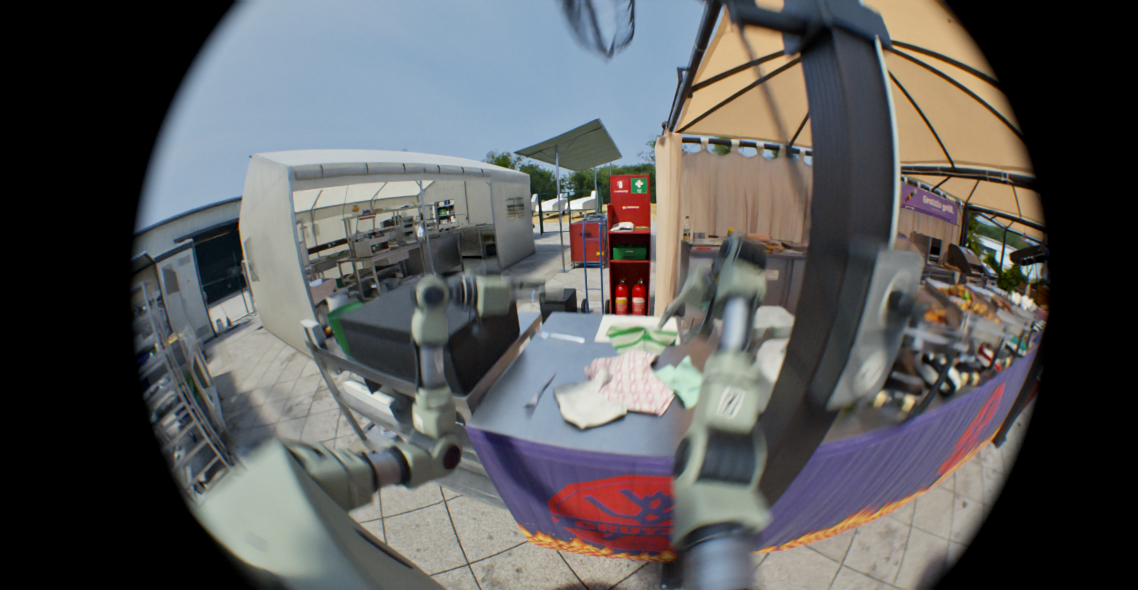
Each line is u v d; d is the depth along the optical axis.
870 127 0.146
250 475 0.054
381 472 0.257
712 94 1.582
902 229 2.209
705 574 0.113
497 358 0.849
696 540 0.148
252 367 1.638
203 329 1.639
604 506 0.570
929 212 1.841
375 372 0.736
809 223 0.159
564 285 4.386
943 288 0.561
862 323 0.175
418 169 2.958
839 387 0.199
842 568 0.365
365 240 3.502
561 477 0.547
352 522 0.122
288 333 2.182
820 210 0.243
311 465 0.154
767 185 2.675
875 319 0.167
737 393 0.272
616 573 0.700
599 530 0.640
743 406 0.263
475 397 0.693
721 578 0.102
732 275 0.354
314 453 0.177
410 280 4.317
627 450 0.494
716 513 0.159
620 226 2.704
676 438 0.510
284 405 1.312
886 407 0.400
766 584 0.484
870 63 0.113
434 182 7.135
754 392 0.271
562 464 0.526
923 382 0.399
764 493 0.339
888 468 0.370
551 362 0.825
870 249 0.162
